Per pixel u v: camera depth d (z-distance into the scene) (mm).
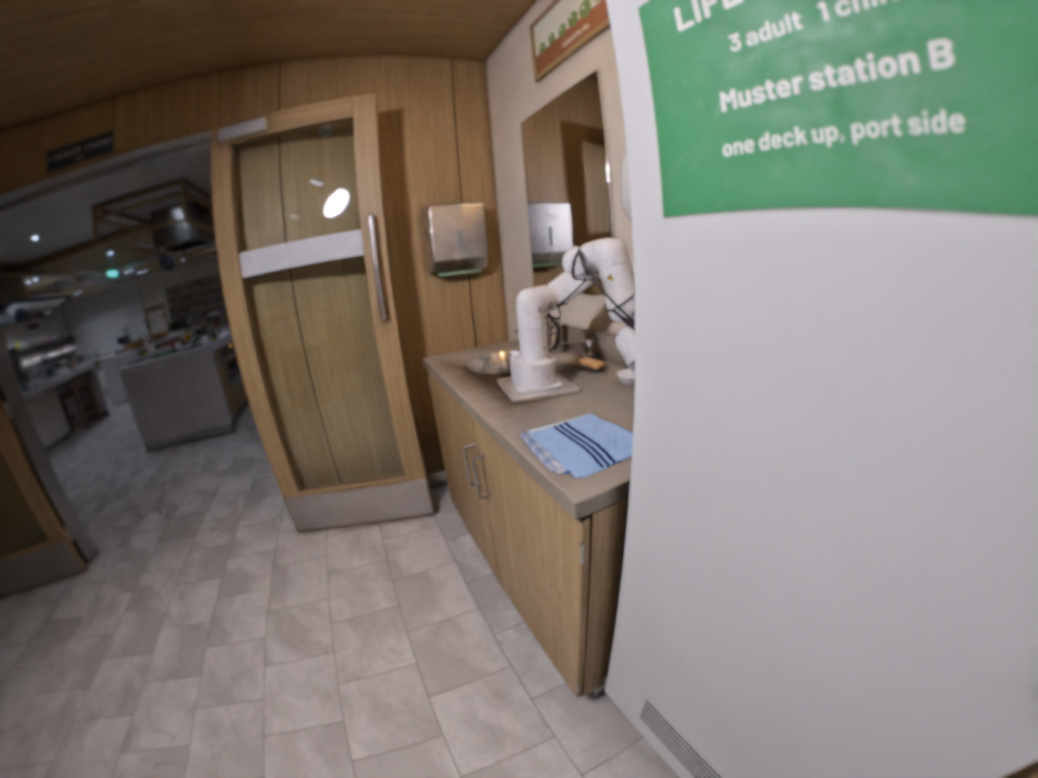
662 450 498
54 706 435
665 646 550
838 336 253
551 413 915
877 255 204
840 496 266
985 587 128
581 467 655
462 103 1638
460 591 1368
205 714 664
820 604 282
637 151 410
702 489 438
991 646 112
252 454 2605
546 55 1143
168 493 1969
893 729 169
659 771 610
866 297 222
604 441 719
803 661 293
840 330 250
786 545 326
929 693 149
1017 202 95
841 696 237
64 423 2871
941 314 166
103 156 876
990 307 129
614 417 860
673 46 301
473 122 1695
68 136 739
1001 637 107
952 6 79
